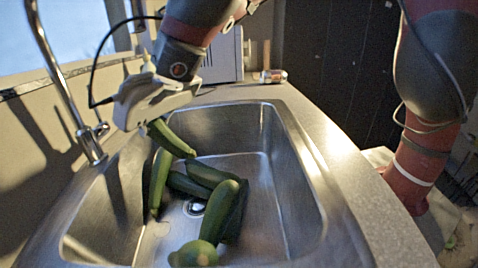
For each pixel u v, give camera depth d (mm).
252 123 501
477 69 81
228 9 141
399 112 1287
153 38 457
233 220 327
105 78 280
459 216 370
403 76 153
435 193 439
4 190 82
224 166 515
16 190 100
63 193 182
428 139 279
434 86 122
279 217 391
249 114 480
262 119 492
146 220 359
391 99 1187
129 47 408
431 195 431
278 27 880
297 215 278
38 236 119
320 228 188
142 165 365
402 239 164
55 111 158
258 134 529
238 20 234
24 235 107
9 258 79
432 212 381
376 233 170
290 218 321
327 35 814
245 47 826
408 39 116
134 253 294
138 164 348
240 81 733
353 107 1236
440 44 88
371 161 533
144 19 121
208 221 269
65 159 201
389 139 1518
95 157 234
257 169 509
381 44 839
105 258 209
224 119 477
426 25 87
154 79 205
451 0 54
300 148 278
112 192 254
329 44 860
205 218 273
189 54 160
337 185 217
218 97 512
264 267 142
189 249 169
